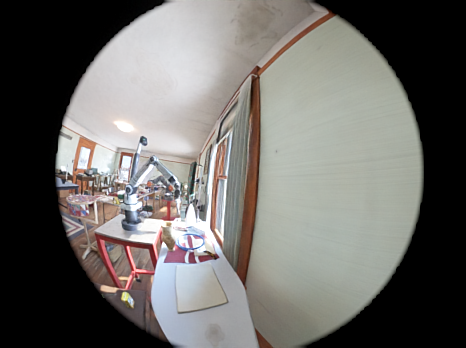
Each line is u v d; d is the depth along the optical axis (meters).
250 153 0.561
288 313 0.124
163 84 0.837
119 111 0.969
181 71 0.720
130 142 2.756
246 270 0.418
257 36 0.370
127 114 1.169
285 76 0.366
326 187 0.216
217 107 1.497
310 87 0.253
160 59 0.460
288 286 0.203
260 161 0.504
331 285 0.094
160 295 0.106
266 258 0.344
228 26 0.278
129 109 1.058
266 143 0.478
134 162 0.510
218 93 1.177
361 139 0.128
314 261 0.178
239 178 0.539
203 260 0.373
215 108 1.522
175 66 0.625
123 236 0.266
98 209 0.876
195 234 0.611
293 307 0.131
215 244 0.548
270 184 0.421
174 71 0.691
